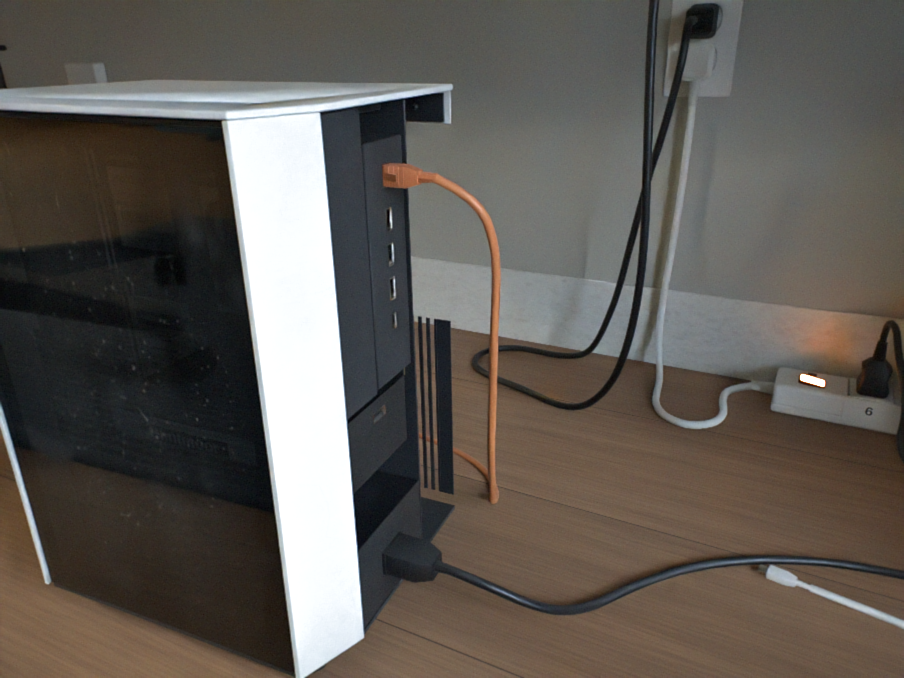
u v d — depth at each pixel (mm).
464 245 989
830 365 819
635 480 677
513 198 930
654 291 883
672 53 781
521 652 492
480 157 932
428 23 902
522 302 973
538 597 539
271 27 1010
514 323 991
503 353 955
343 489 434
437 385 578
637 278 665
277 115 340
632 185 854
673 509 636
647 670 477
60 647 507
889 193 740
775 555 569
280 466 397
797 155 765
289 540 416
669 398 828
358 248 408
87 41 1181
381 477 544
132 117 354
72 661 495
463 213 972
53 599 550
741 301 839
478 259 986
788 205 785
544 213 918
